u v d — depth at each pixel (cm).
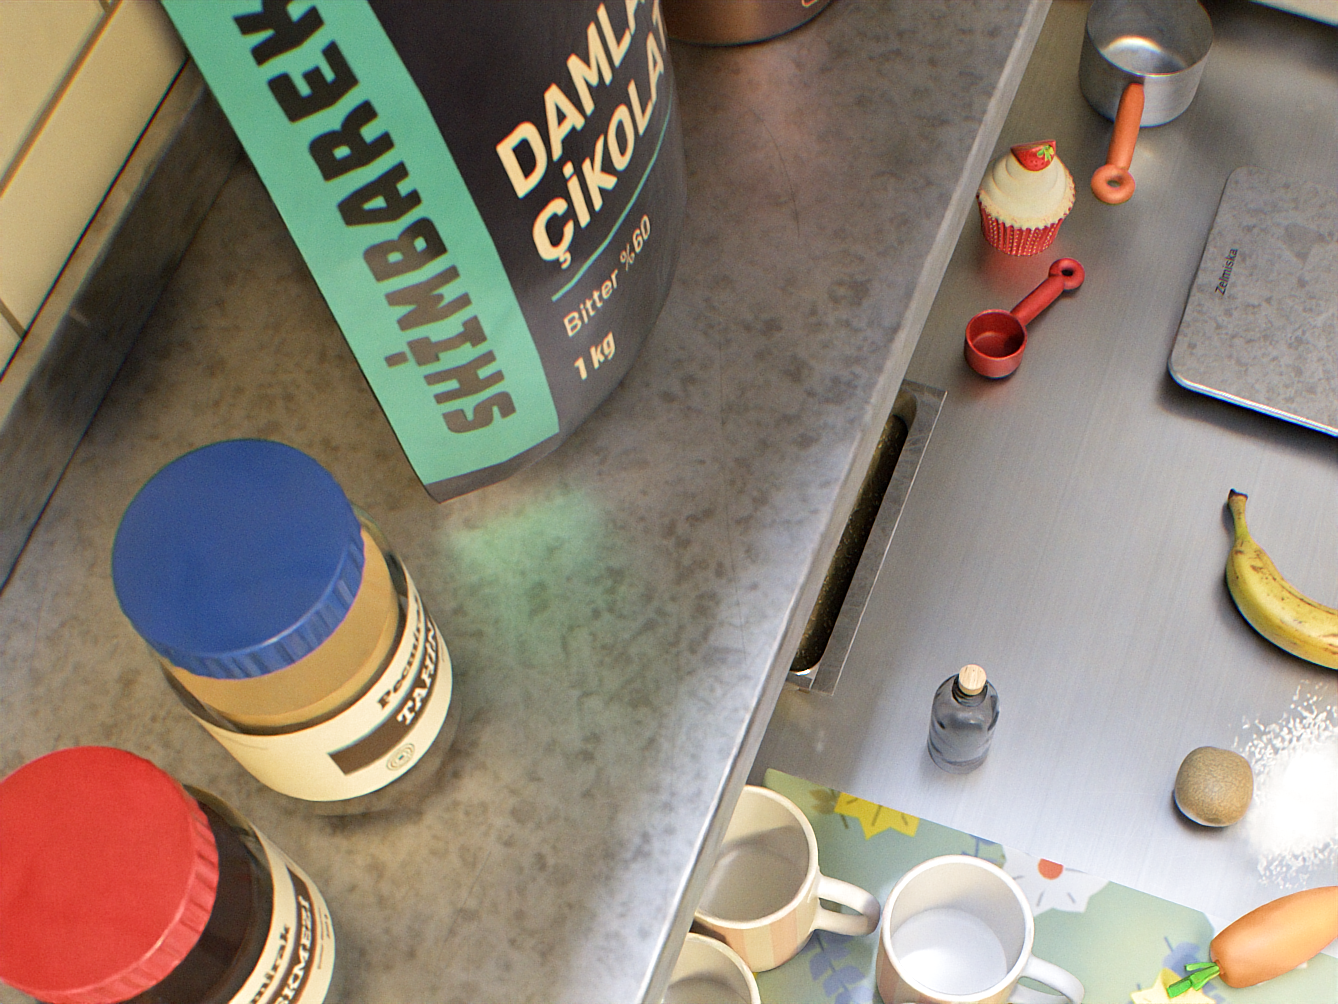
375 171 33.7
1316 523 95.3
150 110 47.3
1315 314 96.5
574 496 47.6
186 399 48.5
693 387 48.5
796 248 49.9
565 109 37.1
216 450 36.2
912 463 91.7
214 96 29.7
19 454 45.4
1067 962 88.4
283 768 40.8
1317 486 95.9
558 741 45.6
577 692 46.0
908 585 94.1
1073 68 104.0
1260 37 104.8
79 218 46.0
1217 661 93.0
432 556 47.1
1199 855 90.0
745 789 80.2
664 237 45.1
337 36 30.6
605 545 47.2
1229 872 89.8
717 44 51.7
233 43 29.0
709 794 45.2
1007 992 80.9
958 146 50.9
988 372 96.6
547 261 39.8
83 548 47.2
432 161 34.6
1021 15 52.4
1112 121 102.8
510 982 43.9
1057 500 95.6
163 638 35.0
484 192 36.4
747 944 81.7
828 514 47.5
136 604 35.2
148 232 47.6
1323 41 104.8
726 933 79.8
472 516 47.4
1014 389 97.5
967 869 80.4
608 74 38.2
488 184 36.3
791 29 52.0
